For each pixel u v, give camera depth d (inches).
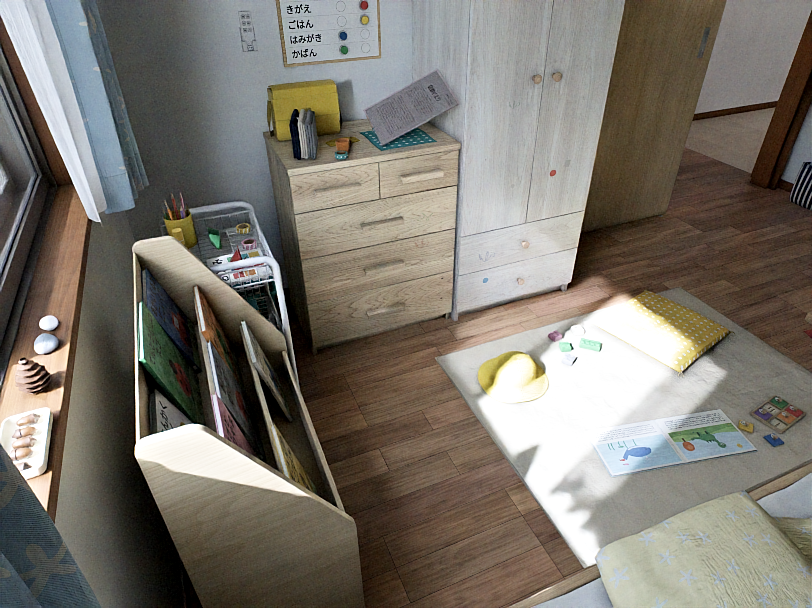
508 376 80.87
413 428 77.17
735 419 77.73
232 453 33.47
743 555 41.71
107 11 70.62
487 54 72.75
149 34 73.70
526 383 81.54
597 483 69.10
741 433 75.35
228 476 34.36
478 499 67.57
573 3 73.78
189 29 75.20
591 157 89.29
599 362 88.05
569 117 83.38
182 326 52.03
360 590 47.99
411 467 71.64
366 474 70.79
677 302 101.70
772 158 141.14
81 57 44.92
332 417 79.03
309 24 80.22
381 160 75.74
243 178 88.95
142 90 76.81
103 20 70.94
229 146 85.45
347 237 80.26
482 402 80.94
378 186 77.86
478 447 74.27
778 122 137.64
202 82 79.26
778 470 70.48
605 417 78.27
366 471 71.17
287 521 39.00
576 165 88.93
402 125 78.05
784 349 90.66
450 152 79.59
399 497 67.91
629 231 125.66
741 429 76.08
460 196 84.08
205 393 48.19
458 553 61.80
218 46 77.66
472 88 74.48
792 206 135.87
